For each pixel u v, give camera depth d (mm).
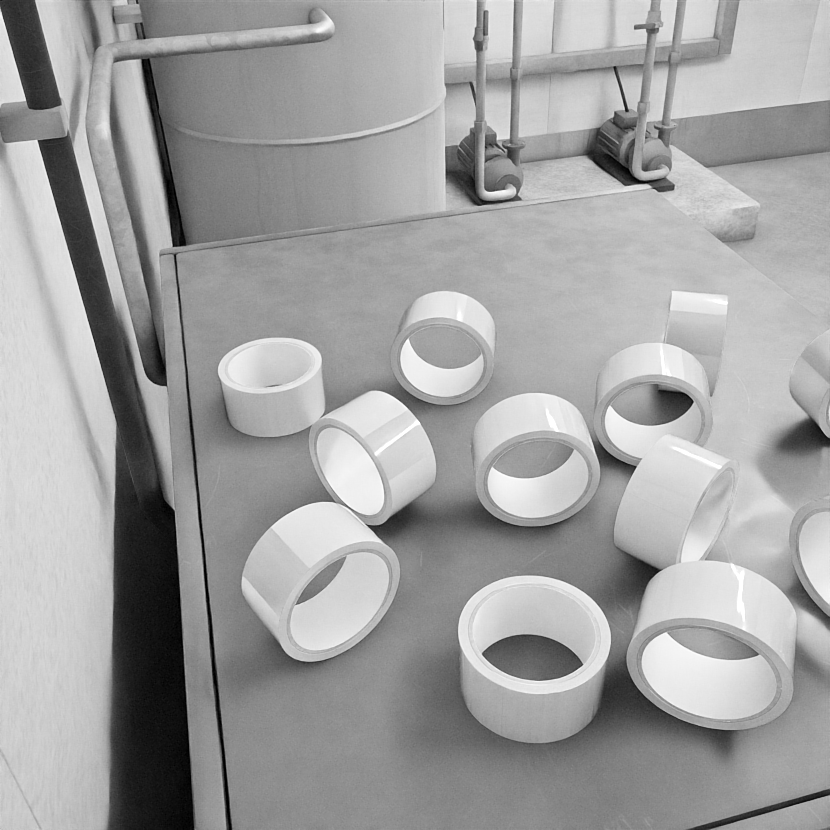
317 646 596
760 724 535
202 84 1373
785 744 543
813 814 507
